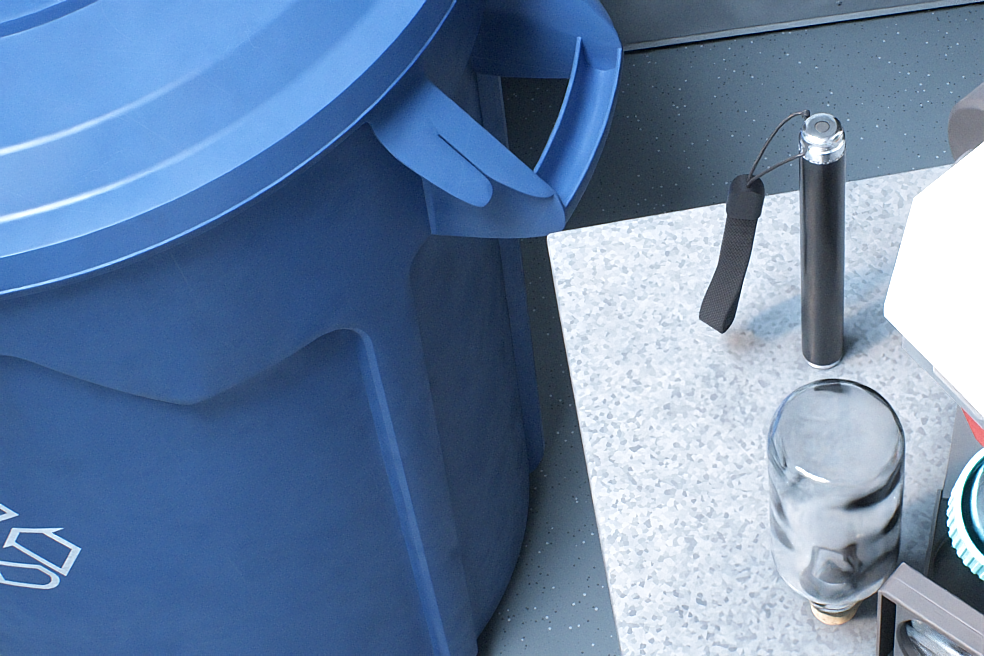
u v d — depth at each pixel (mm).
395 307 1310
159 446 1282
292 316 1232
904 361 759
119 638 1458
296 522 1409
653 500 731
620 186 2006
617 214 1987
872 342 764
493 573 1694
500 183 1226
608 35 1326
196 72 1103
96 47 1116
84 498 1308
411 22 1155
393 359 1341
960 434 724
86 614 1430
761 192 691
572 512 1805
